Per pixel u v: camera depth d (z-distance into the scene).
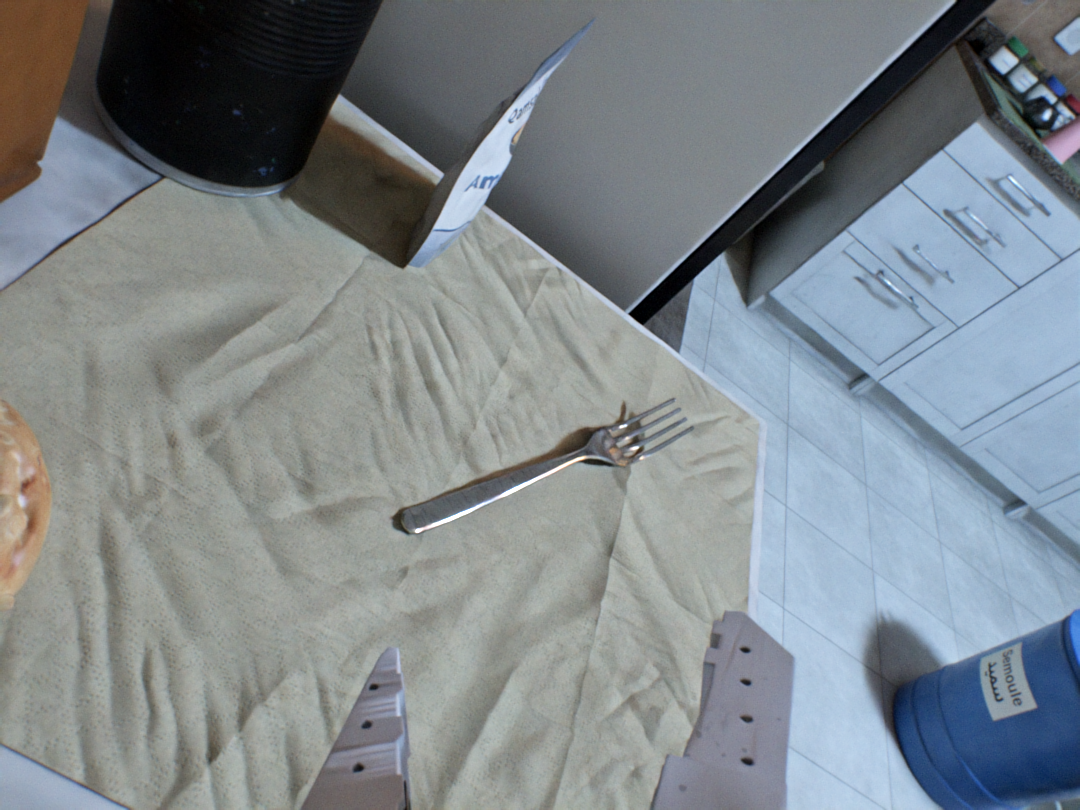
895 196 2.269
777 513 2.085
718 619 0.410
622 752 0.331
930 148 2.220
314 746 0.264
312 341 0.357
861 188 2.448
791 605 1.905
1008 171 2.152
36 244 0.308
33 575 0.245
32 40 0.248
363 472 0.333
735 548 0.451
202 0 0.304
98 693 0.238
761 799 0.108
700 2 0.462
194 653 0.259
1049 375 2.507
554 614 0.351
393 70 0.535
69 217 0.323
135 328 0.311
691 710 0.366
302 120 0.361
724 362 2.362
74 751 0.227
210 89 0.330
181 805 0.233
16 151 0.288
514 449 0.390
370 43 0.527
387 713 0.142
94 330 0.301
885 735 1.838
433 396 0.379
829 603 1.997
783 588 1.924
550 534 0.375
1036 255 2.274
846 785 1.675
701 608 0.407
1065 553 3.001
